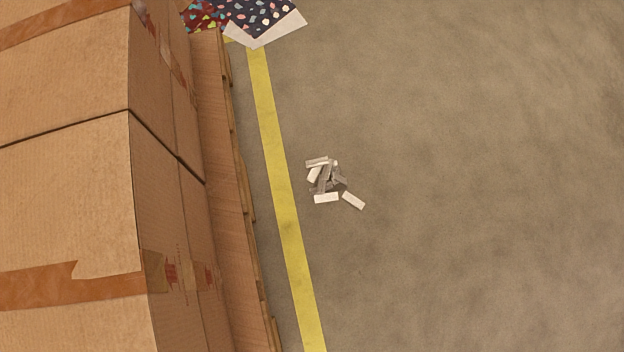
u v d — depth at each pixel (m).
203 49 0.895
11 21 0.473
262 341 0.730
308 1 1.111
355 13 1.102
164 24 0.655
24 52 0.457
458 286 0.905
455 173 0.979
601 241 0.934
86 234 0.392
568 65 1.082
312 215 0.946
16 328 0.360
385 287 0.904
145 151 0.468
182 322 0.463
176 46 0.733
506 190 0.970
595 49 1.108
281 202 0.952
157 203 0.478
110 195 0.404
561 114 1.034
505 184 0.974
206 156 0.826
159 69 0.589
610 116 1.040
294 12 1.097
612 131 1.026
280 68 1.048
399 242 0.932
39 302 0.369
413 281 0.908
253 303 0.749
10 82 0.444
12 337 0.356
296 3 1.108
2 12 0.480
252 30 1.075
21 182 0.407
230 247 0.776
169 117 0.612
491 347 0.864
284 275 0.908
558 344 0.861
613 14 1.162
